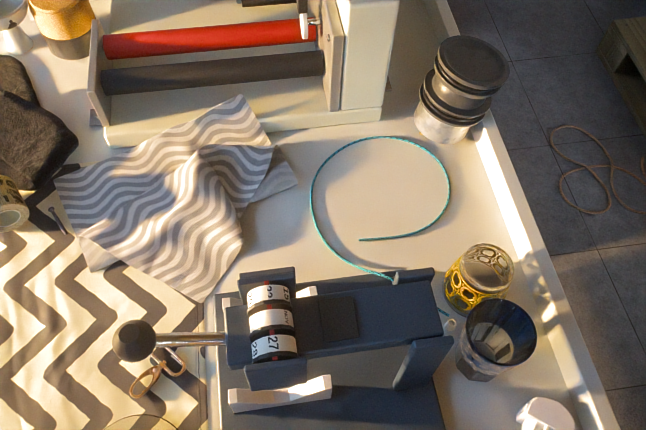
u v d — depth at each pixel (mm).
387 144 771
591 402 560
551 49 2160
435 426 570
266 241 690
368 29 646
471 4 2287
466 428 582
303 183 735
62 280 658
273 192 720
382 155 761
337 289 645
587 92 2048
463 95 676
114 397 591
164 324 633
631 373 1523
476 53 700
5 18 766
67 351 615
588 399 564
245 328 480
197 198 693
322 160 755
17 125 744
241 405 551
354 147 767
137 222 695
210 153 737
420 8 916
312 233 697
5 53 846
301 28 732
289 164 751
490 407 593
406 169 750
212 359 614
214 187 702
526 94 2039
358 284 649
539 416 554
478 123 755
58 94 807
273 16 855
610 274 1673
